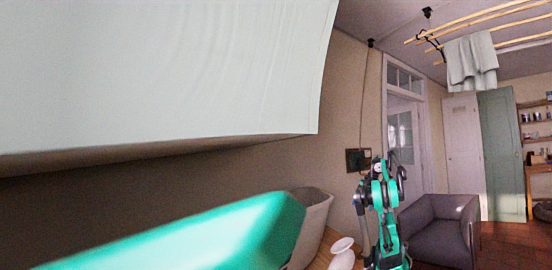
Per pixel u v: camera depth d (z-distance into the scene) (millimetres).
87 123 147
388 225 304
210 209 608
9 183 504
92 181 532
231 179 635
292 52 240
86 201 529
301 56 253
